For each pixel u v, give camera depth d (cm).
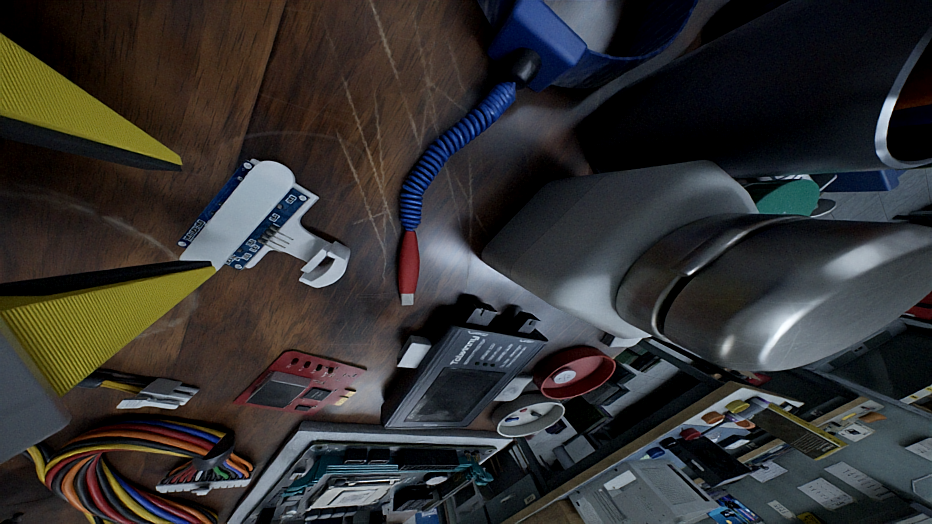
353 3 6.4
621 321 6.9
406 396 12.9
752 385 114.4
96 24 5.7
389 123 8.0
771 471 188.4
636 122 7.7
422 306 12.4
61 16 5.6
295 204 7.5
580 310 6.6
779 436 80.3
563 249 6.7
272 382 11.9
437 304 12.5
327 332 12.0
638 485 86.8
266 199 7.0
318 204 8.8
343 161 8.3
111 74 6.2
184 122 6.9
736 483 200.1
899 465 153.9
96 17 5.7
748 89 5.3
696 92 6.1
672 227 5.4
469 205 10.0
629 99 7.9
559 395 18.9
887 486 153.9
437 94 7.8
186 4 5.8
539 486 114.4
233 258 7.9
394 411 13.7
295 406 14.2
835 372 187.2
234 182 6.9
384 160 8.5
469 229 10.6
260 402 12.5
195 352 11.1
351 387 14.6
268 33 6.4
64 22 5.6
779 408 81.5
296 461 15.7
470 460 19.3
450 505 258.6
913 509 145.3
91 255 8.2
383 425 14.2
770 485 187.2
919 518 134.8
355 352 13.1
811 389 192.3
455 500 260.5
